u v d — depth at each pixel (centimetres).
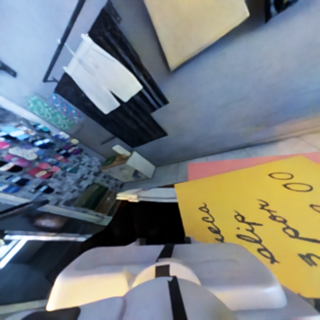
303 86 79.0
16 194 107.2
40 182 123.2
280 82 79.2
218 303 5.6
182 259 11.3
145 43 74.2
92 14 67.7
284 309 7.5
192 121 115.4
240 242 17.0
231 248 13.1
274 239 15.9
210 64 77.4
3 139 110.7
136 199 33.0
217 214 21.0
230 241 17.5
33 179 120.0
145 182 176.6
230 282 8.5
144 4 61.7
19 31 79.5
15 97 126.7
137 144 153.4
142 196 33.5
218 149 141.5
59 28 75.0
